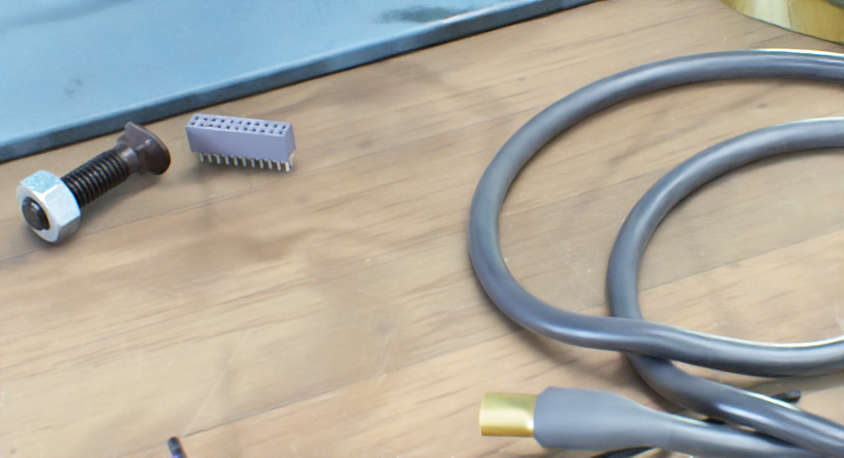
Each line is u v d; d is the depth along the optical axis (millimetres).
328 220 520
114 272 510
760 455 433
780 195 514
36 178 514
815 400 455
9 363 486
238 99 566
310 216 521
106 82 563
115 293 503
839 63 544
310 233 516
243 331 488
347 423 460
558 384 465
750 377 462
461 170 532
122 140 531
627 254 487
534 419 433
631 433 430
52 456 460
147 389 475
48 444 463
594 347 460
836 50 563
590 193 520
